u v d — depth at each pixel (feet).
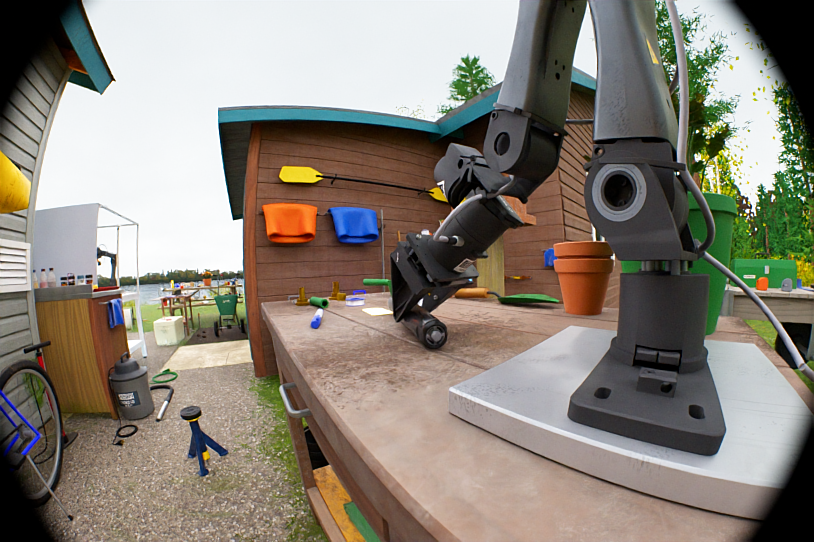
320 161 7.939
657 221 0.321
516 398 0.413
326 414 0.534
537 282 8.341
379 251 9.297
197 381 6.201
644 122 0.323
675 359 0.303
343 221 7.885
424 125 9.283
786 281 1.542
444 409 0.510
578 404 0.309
